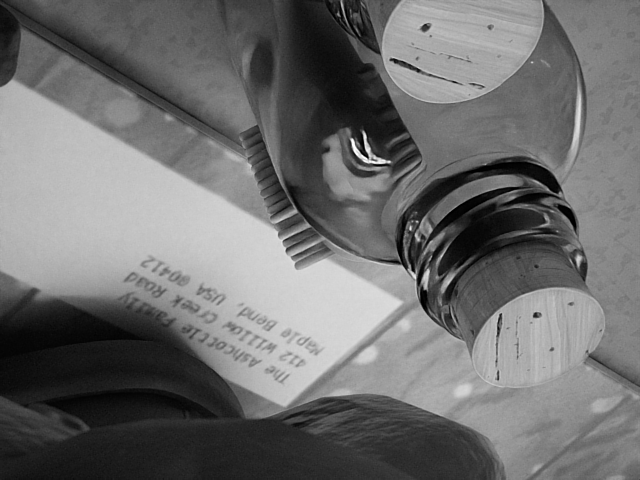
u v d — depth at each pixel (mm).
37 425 51
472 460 94
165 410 287
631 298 342
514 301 177
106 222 285
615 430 364
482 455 95
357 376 329
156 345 293
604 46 294
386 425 95
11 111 264
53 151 272
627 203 322
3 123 265
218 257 297
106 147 274
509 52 154
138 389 287
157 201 285
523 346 182
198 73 274
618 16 290
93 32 263
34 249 284
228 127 283
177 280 298
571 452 365
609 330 347
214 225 292
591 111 303
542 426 356
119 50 267
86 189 279
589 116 304
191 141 278
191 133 277
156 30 266
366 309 317
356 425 95
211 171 283
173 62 271
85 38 263
